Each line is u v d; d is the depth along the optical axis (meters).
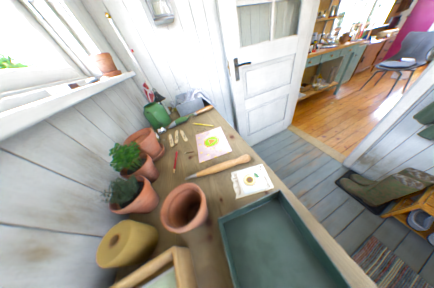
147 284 0.179
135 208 0.233
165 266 0.199
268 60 0.969
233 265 0.182
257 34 0.920
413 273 0.575
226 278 0.179
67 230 0.178
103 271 0.198
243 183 0.299
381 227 0.746
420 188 0.593
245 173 0.321
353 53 1.741
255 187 0.286
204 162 0.383
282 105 1.381
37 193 0.164
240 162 0.337
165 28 0.678
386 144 0.787
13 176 0.148
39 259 0.140
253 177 0.307
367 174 0.973
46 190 0.174
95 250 0.202
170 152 0.455
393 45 2.724
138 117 0.613
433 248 0.625
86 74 0.468
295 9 0.922
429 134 0.545
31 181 0.163
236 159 0.340
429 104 0.546
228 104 1.205
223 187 0.304
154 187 0.343
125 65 0.696
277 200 0.253
